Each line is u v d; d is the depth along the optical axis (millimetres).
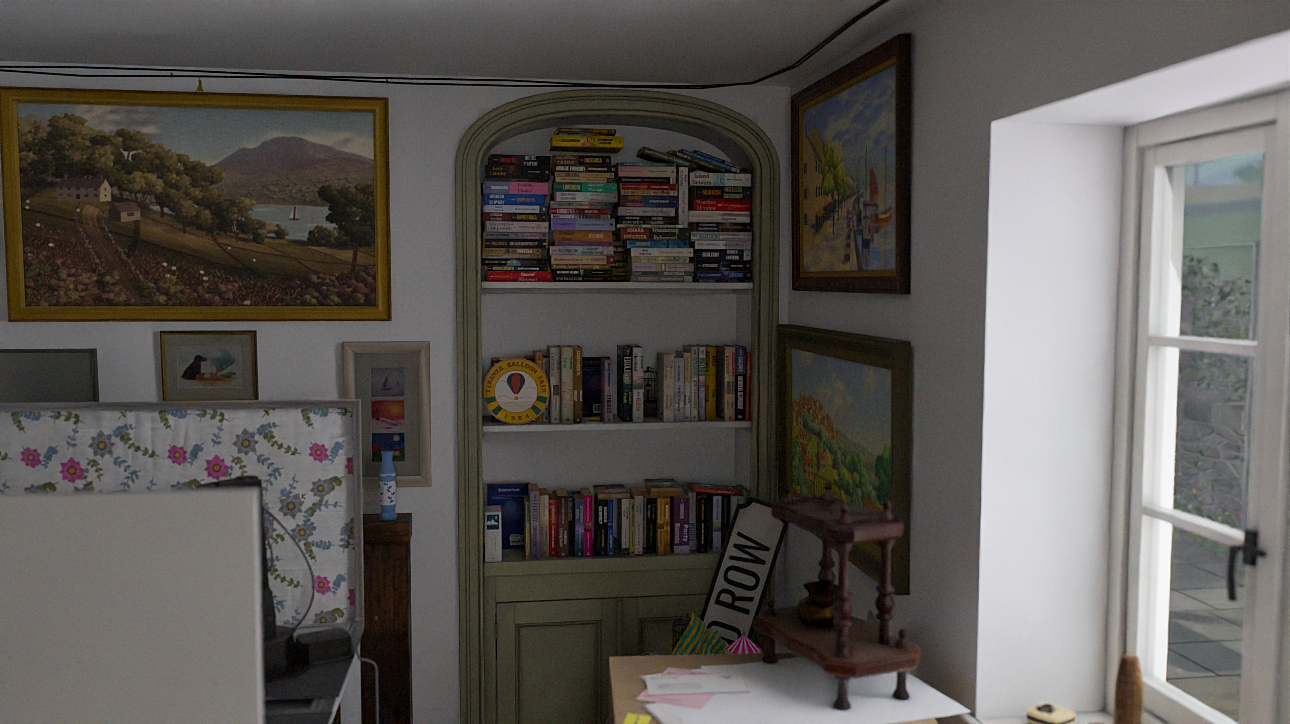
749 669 2571
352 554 2987
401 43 3126
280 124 3526
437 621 3743
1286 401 1910
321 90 3558
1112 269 2397
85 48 3211
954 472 2525
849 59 3208
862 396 3056
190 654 1681
